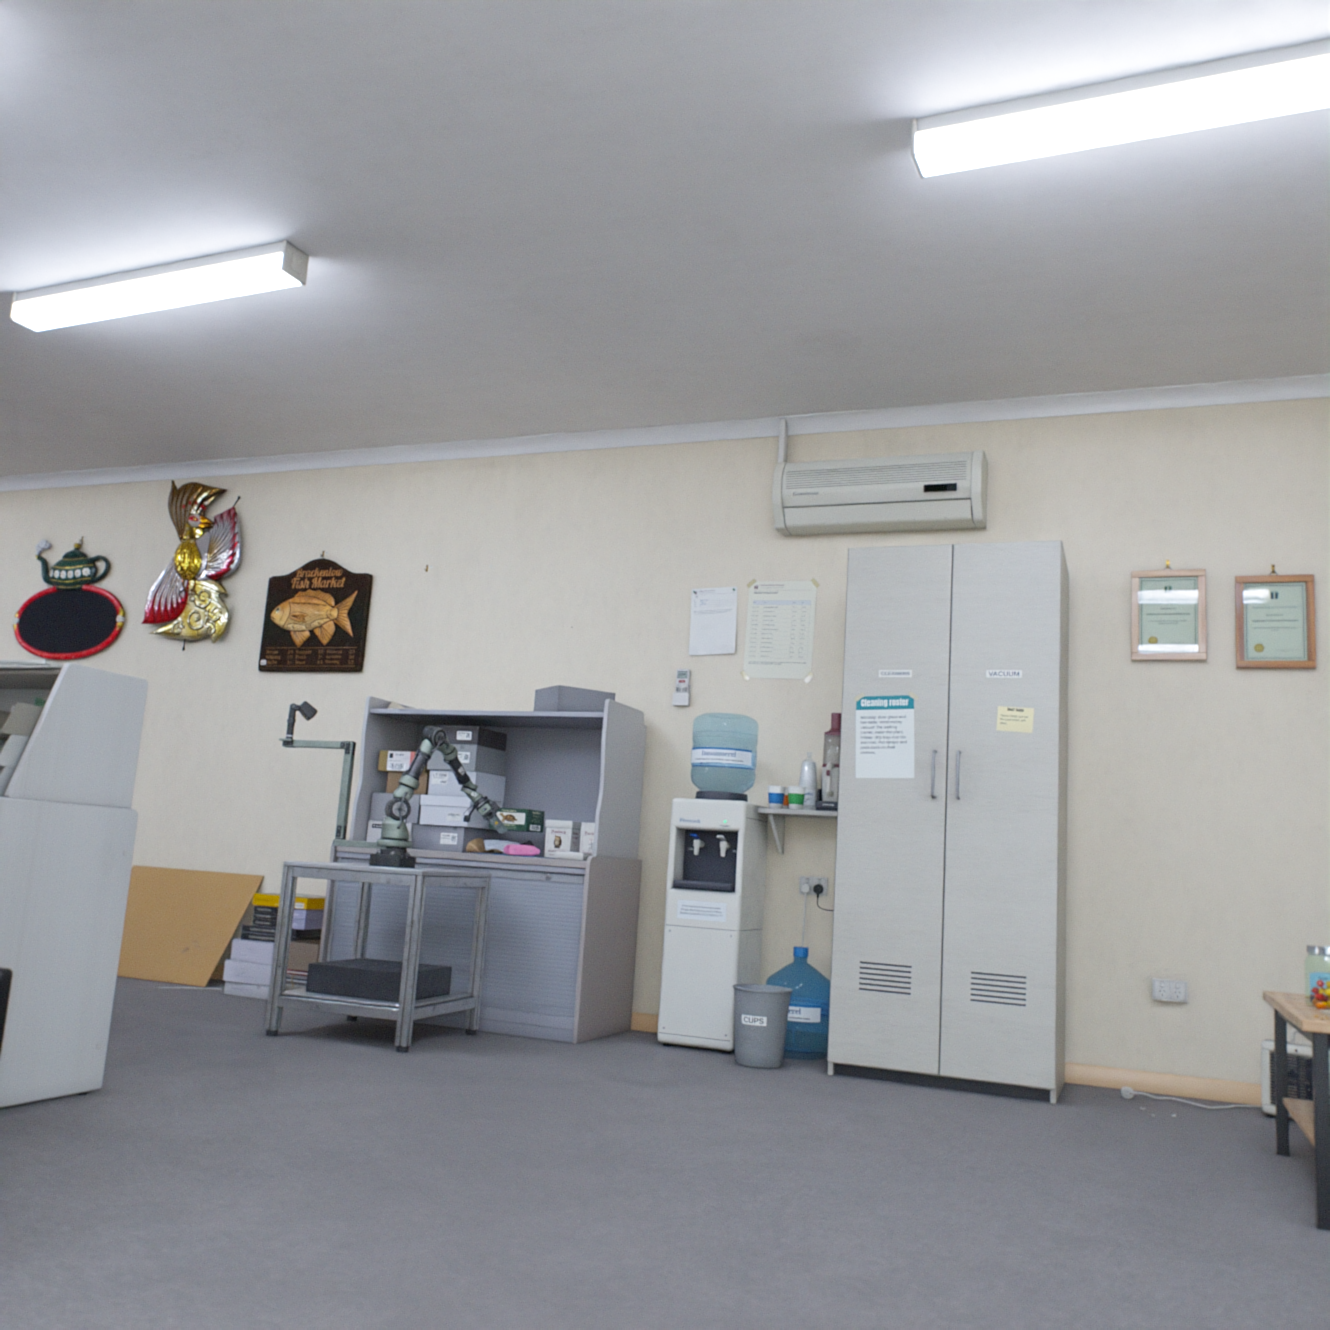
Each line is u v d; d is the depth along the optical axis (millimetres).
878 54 2892
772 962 4879
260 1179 2457
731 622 5200
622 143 3319
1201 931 4338
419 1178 2543
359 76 3105
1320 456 4476
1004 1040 4010
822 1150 3049
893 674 4364
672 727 5219
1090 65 2881
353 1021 4733
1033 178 3355
